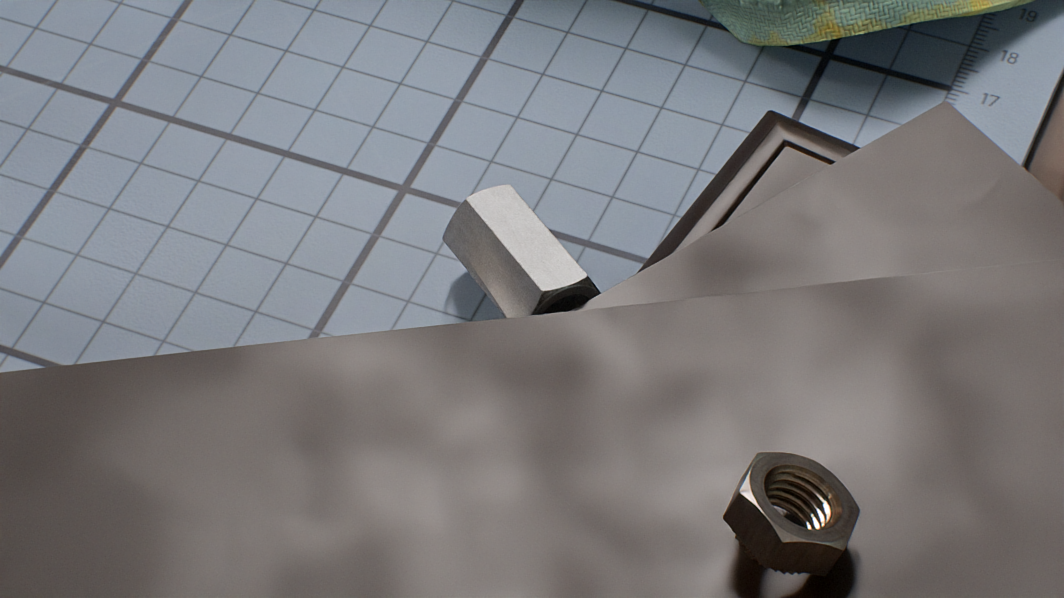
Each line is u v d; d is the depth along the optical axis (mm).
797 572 358
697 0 453
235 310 415
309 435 378
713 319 389
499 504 370
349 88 443
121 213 428
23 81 447
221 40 451
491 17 452
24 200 430
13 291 419
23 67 449
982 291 390
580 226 423
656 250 415
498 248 402
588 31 449
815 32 431
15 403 384
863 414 377
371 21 452
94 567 366
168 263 421
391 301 415
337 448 377
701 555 364
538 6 453
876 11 429
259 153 435
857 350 384
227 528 369
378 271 419
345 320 413
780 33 434
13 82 447
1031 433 374
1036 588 358
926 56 443
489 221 405
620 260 418
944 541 363
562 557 364
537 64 445
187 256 422
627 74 443
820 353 384
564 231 422
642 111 438
